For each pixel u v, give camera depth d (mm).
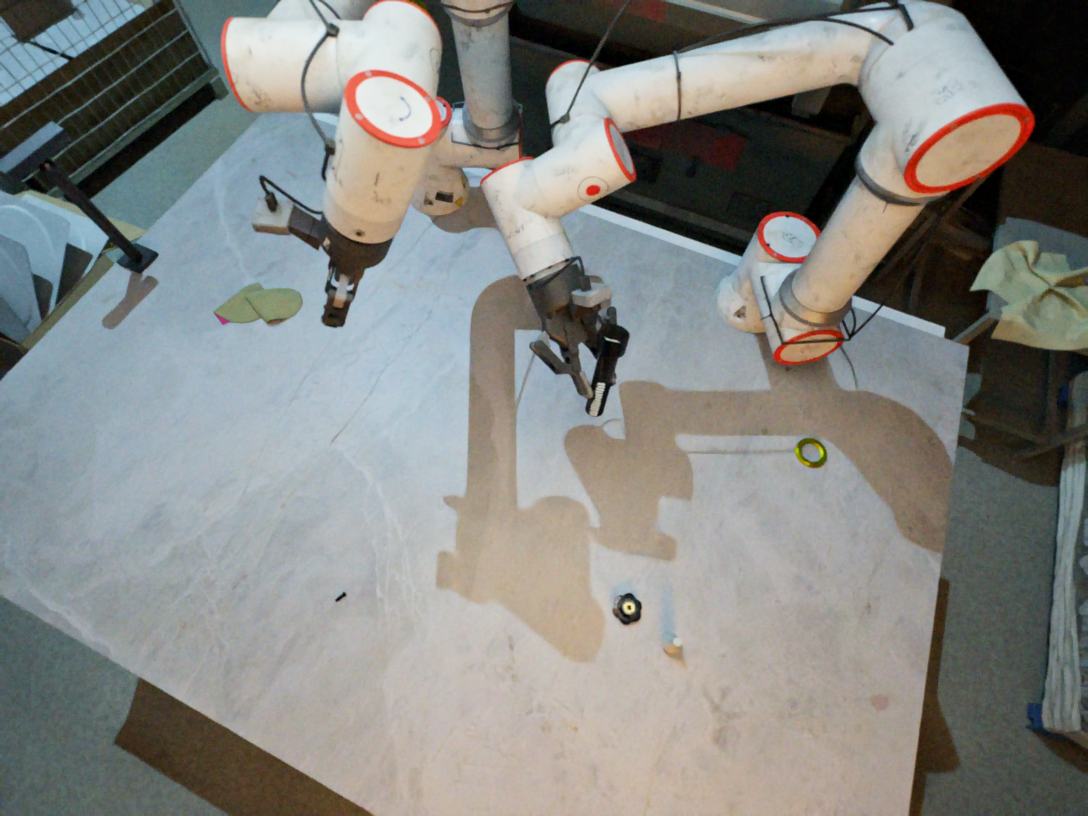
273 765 1579
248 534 980
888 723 867
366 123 442
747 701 877
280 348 1143
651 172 2205
